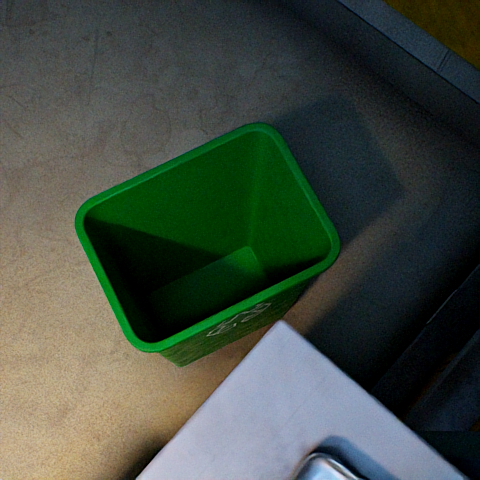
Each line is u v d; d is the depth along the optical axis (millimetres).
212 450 392
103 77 1450
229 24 1474
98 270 813
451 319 1171
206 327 792
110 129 1418
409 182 1367
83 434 1257
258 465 389
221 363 1284
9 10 1500
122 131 1416
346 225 1348
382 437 391
